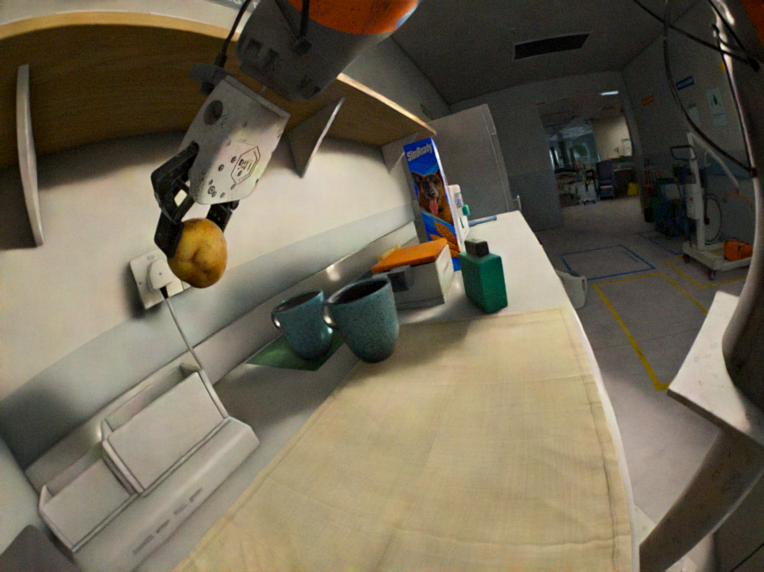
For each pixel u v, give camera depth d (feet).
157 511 0.426
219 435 0.763
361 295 1.301
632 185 15.810
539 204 13.973
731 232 3.394
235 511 0.539
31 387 0.434
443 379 0.904
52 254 0.633
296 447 0.777
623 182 19.742
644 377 2.894
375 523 0.460
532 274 1.487
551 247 10.949
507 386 0.747
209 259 0.739
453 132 4.374
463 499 0.462
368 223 3.525
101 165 0.872
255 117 0.584
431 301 1.568
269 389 1.205
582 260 8.319
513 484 0.445
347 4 0.423
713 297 2.876
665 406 2.175
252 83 1.267
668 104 5.264
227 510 0.542
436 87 11.188
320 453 0.730
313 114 2.115
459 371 0.914
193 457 0.658
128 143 1.016
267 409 1.040
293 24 0.418
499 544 0.326
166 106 1.008
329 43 0.500
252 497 0.590
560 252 9.936
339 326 1.111
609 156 23.464
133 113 0.860
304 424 0.887
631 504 0.245
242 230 1.834
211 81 0.578
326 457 0.709
